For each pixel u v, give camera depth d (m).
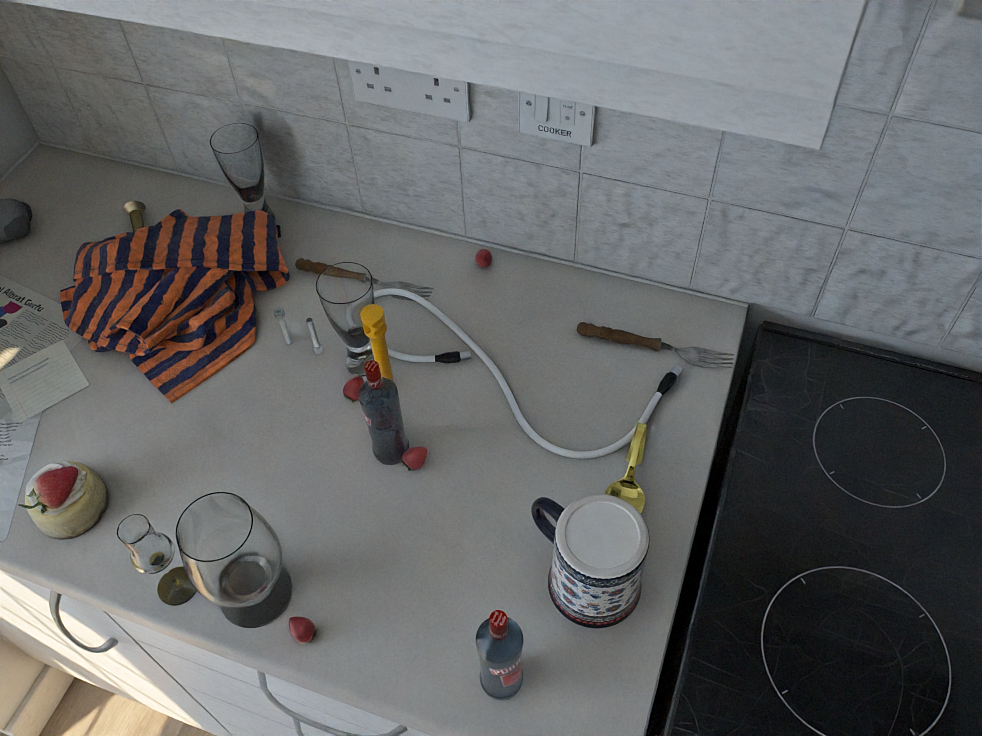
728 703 0.807
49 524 0.891
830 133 0.859
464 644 0.834
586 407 0.995
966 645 0.831
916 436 0.975
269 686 1.003
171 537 0.912
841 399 1.008
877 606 0.858
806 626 0.848
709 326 1.061
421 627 0.846
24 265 1.162
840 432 0.981
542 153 1.007
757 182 0.935
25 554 0.904
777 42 0.479
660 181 0.980
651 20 0.495
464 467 0.952
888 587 0.869
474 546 0.896
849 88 0.816
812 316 1.060
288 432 0.987
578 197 1.042
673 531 0.898
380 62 0.610
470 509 0.921
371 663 0.826
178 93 1.137
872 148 0.856
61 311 1.108
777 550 0.898
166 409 1.011
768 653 0.834
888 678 0.815
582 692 0.803
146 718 1.684
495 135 1.010
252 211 1.144
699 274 1.069
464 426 0.985
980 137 0.806
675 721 0.799
